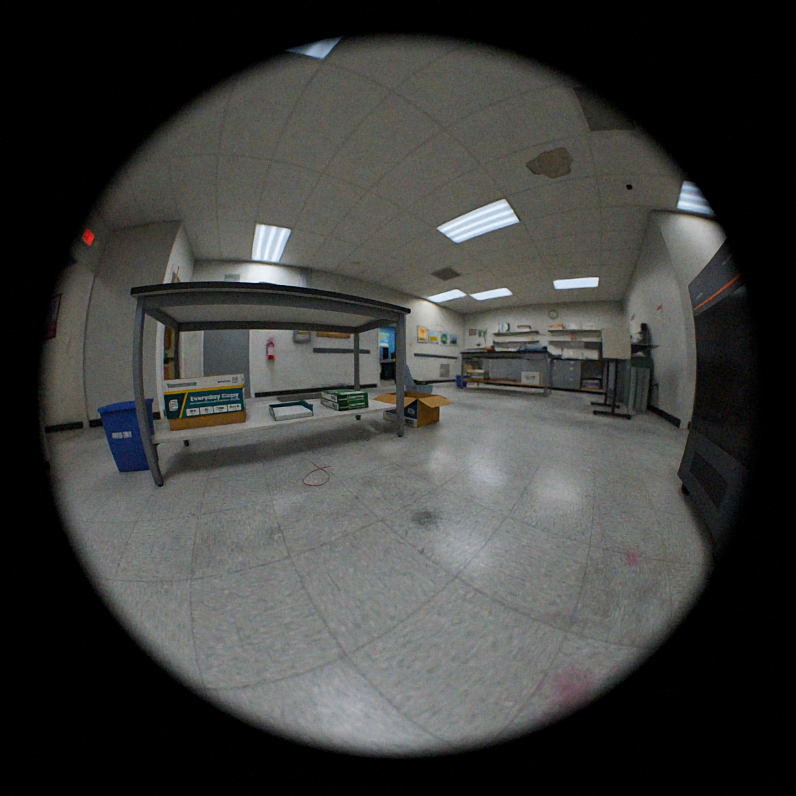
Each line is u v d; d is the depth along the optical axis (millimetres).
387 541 489
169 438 529
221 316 934
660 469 477
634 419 1417
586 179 760
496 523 530
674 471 394
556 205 1387
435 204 1926
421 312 5963
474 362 7424
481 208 1869
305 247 2793
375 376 5111
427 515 605
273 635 161
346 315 1330
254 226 1872
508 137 688
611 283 2648
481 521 551
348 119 632
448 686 94
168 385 589
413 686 101
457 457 1060
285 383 3673
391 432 1520
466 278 4274
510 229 2198
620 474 598
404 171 1370
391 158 1176
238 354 2989
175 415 623
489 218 2046
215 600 177
